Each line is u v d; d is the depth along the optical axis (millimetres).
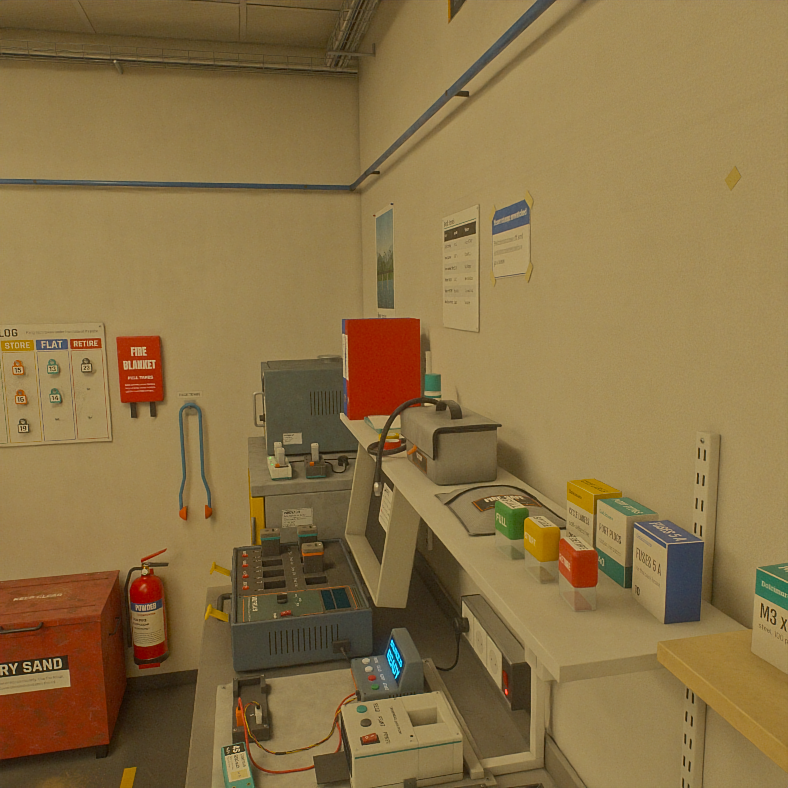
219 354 3130
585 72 1121
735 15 785
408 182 2290
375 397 2087
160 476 3146
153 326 3053
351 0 2565
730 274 812
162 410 3109
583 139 1137
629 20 991
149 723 3000
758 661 570
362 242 3178
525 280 1392
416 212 2206
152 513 3160
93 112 2888
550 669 718
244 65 2882
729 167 805
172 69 2931
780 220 733
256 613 1762
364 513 2271
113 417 3067
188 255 3045
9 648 2623
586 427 1171
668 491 951
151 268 3019
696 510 867
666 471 953
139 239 2993
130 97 2911
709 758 890
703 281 859
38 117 2847
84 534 3107
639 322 1001
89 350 2997
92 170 2917
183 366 3103
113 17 2688
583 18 1119
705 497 849
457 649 1688
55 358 2971
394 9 2372
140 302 3028
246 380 3172
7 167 2846
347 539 2221
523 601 846
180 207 3011
